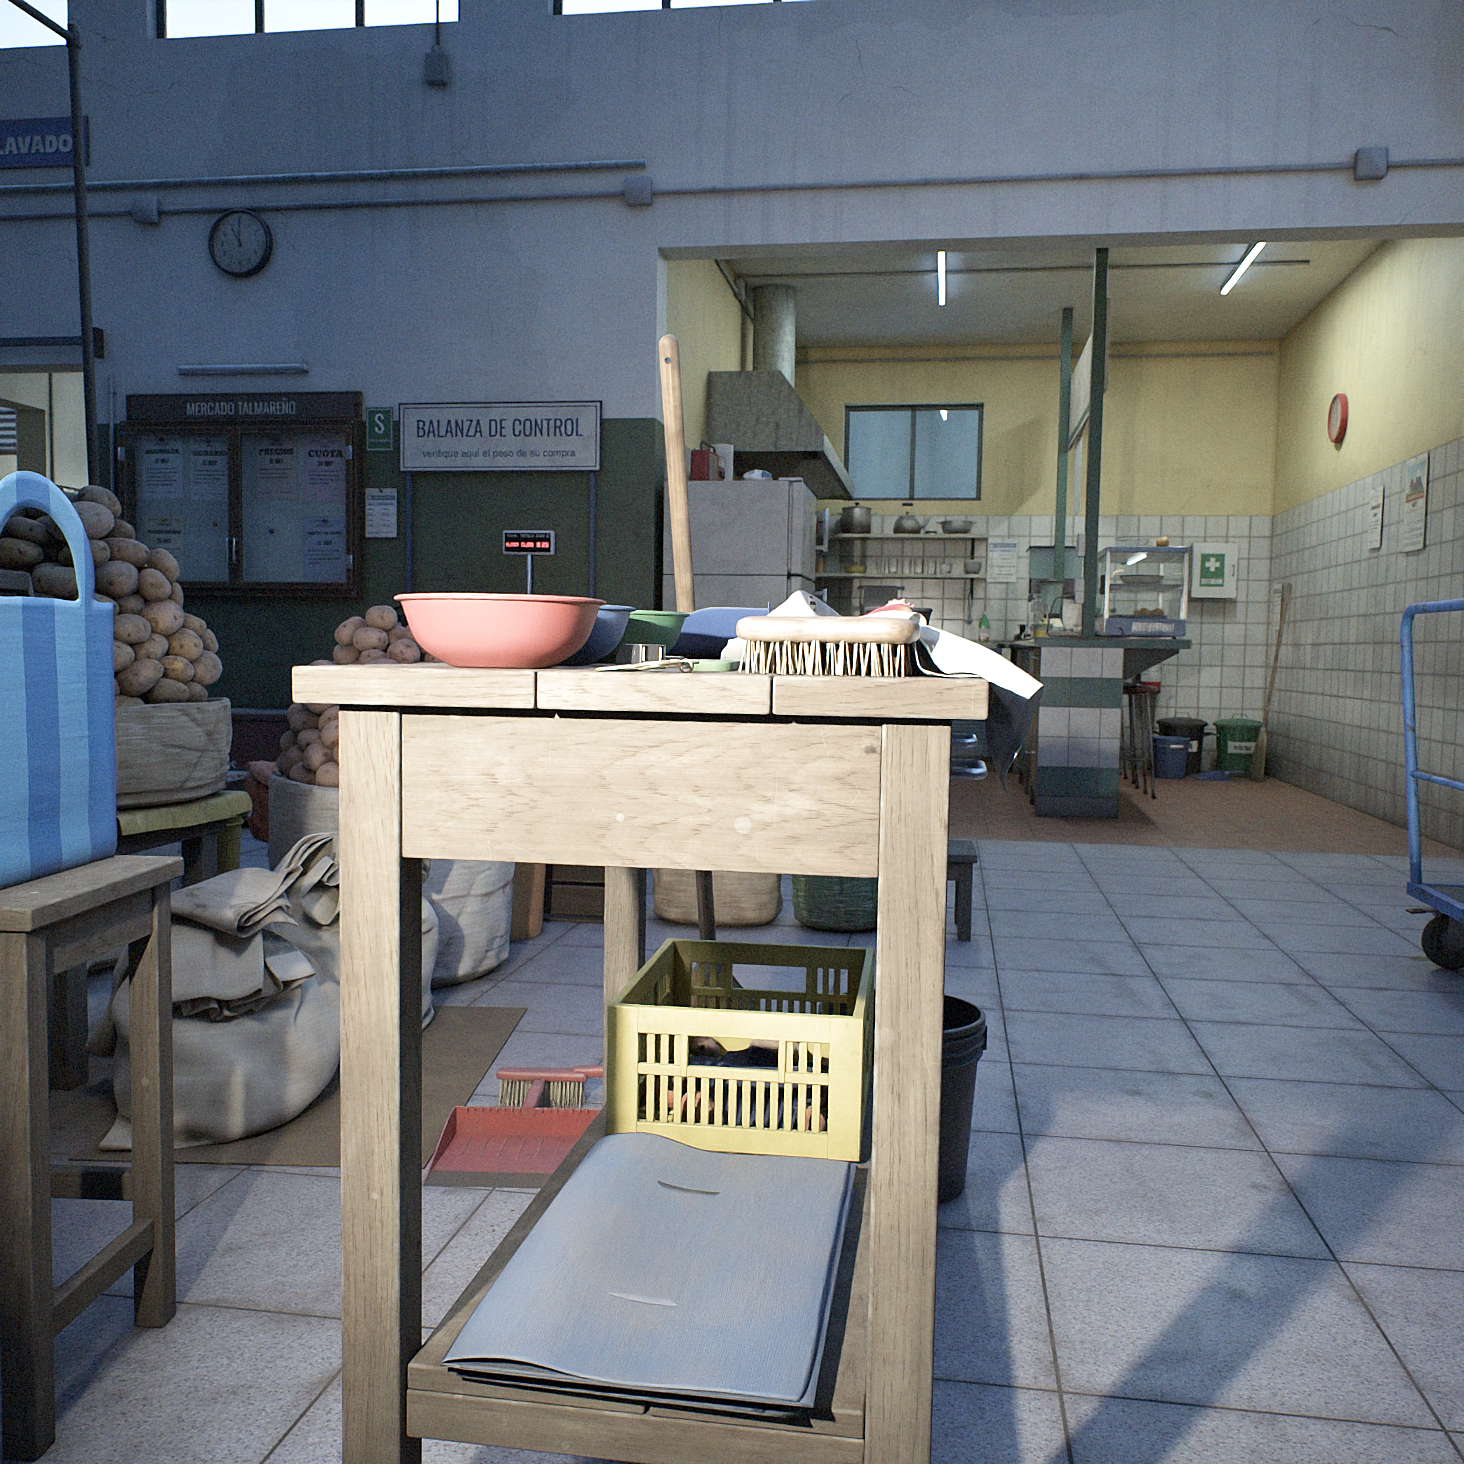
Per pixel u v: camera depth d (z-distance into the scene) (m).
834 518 9.696
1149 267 7.434
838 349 9.611
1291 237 5.489
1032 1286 1.721
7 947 1.285
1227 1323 1.634
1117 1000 3.150
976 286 7.944
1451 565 5.916
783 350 8.004
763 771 0.984
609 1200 1.296
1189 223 5.423
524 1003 3.036
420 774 1.027
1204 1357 1.554
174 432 6.079
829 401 9.646
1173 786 8.307
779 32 5.628
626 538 5.878
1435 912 3.518
